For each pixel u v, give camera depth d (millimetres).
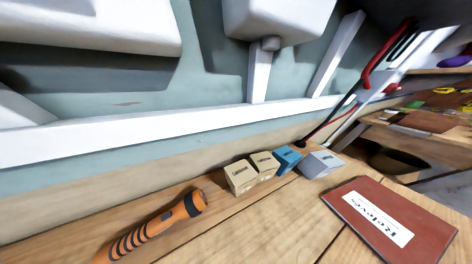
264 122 256
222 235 196
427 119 552
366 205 239
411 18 165
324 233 201
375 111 953
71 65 84
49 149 92
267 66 140
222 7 95
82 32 53
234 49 126
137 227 187
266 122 260
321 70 209
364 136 785
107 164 151
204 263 166
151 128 119
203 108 146
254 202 254
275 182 300
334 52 183
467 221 224
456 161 519
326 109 374
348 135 856
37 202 159
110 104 110
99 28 53
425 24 185
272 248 182
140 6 54
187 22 96
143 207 236
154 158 181
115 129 104
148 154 170
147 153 168
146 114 117
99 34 55
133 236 172
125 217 218
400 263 163
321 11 92
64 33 52
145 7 55
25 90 82
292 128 396
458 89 886
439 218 219
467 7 142
